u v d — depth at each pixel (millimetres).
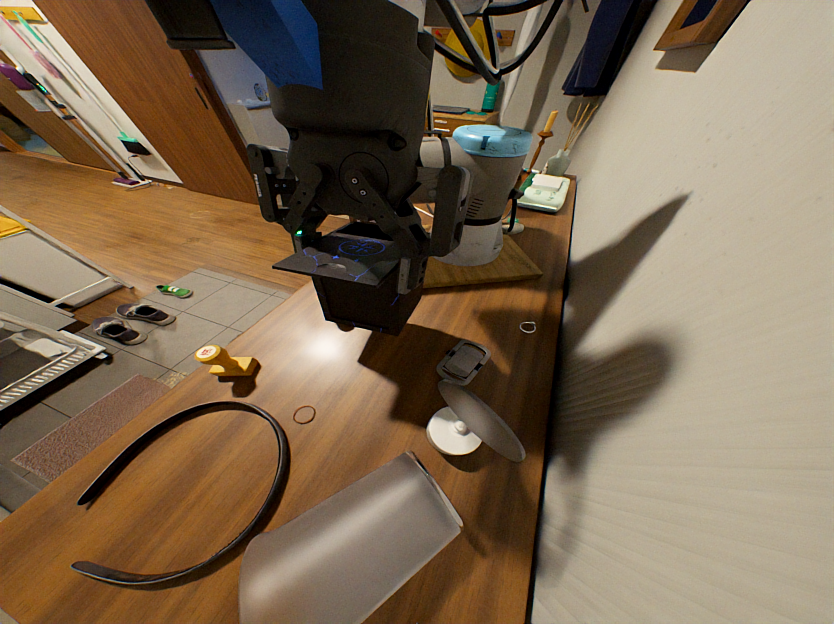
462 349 283
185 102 1606
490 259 410
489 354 282
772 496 90
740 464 102
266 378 271
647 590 114
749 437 103
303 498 200
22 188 2306
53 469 816
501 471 218
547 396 268
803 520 81
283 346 301
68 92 1915
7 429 902
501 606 164
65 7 1361
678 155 263
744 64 224
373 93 103
